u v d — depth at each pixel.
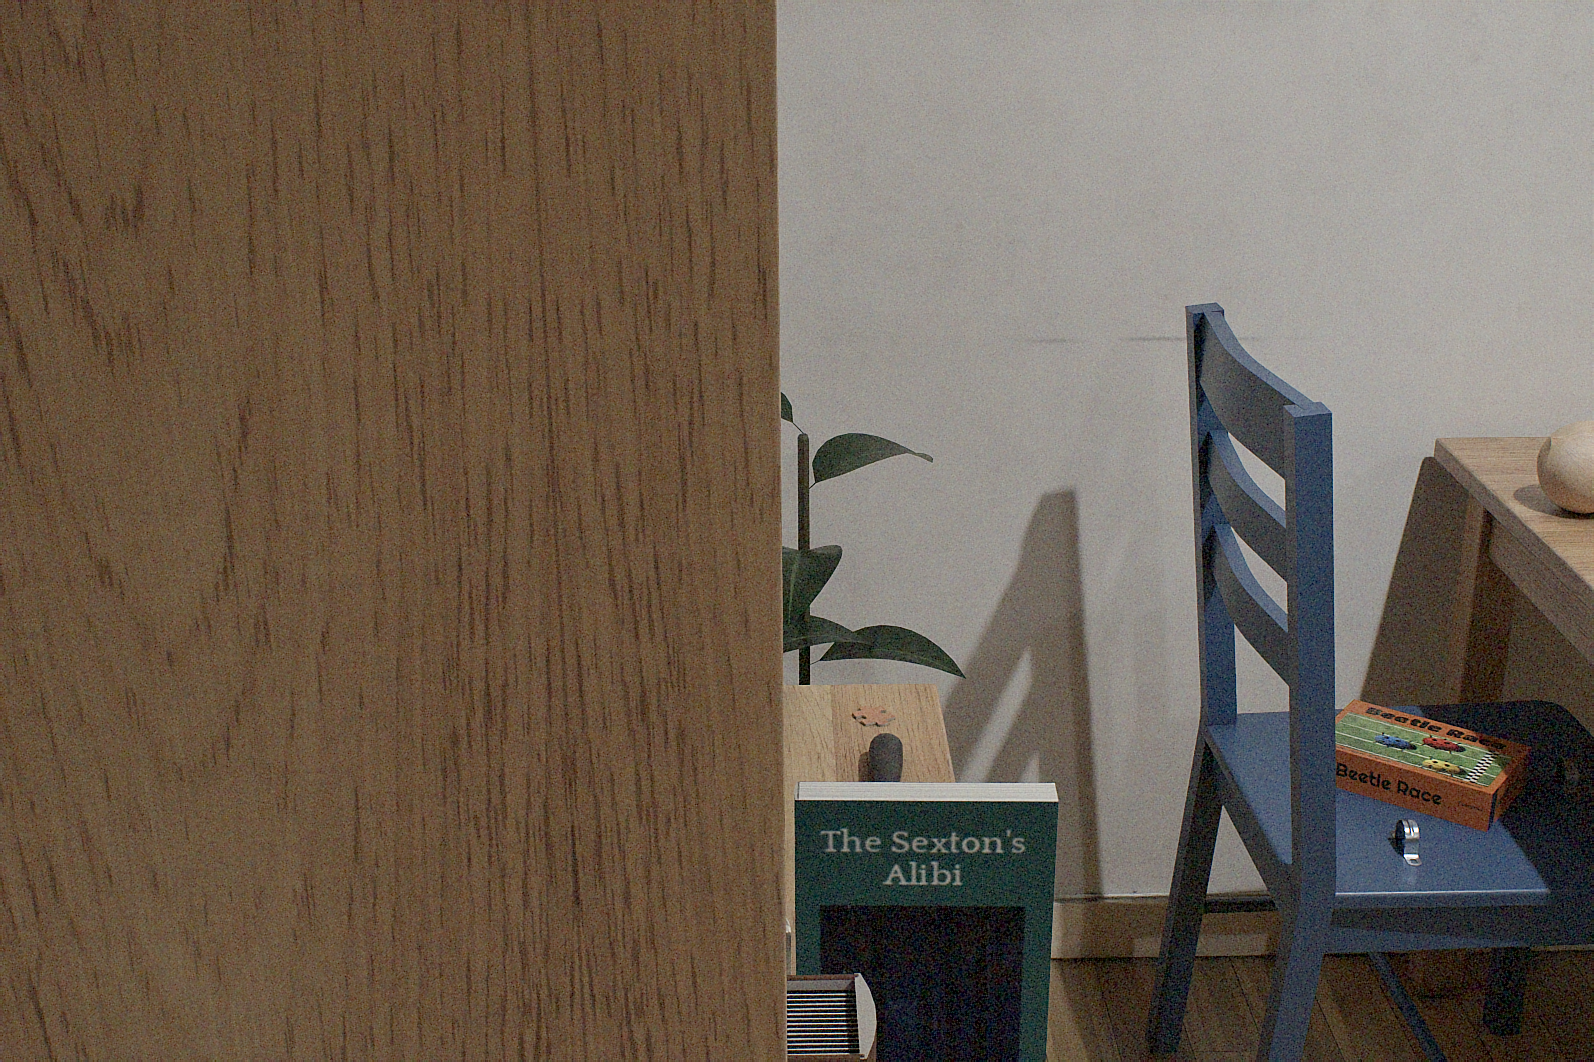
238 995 0.415
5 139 0.349
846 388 2.271
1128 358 2.262
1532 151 2.179
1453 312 2.246
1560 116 2.165
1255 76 2.145
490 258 0.358
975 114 2.157
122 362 0.364
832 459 2.061
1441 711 2.221
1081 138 2.168
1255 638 1.905
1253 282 2.230
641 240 0.357
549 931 0.410
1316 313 2.245
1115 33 2.127
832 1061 0.566
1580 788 2.043
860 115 2.156
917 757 1.387
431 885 0.406
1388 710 2.123
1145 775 2.462
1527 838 1.945
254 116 0.348
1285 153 2.177
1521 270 2.228
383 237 0.356
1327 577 1.727
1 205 0.353
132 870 0.404
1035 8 2.116
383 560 0.379
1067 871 2.512
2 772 0.395
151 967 0.412
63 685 0.388
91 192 0.352
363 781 0.397
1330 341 2.257
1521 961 2.340
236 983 0.414
